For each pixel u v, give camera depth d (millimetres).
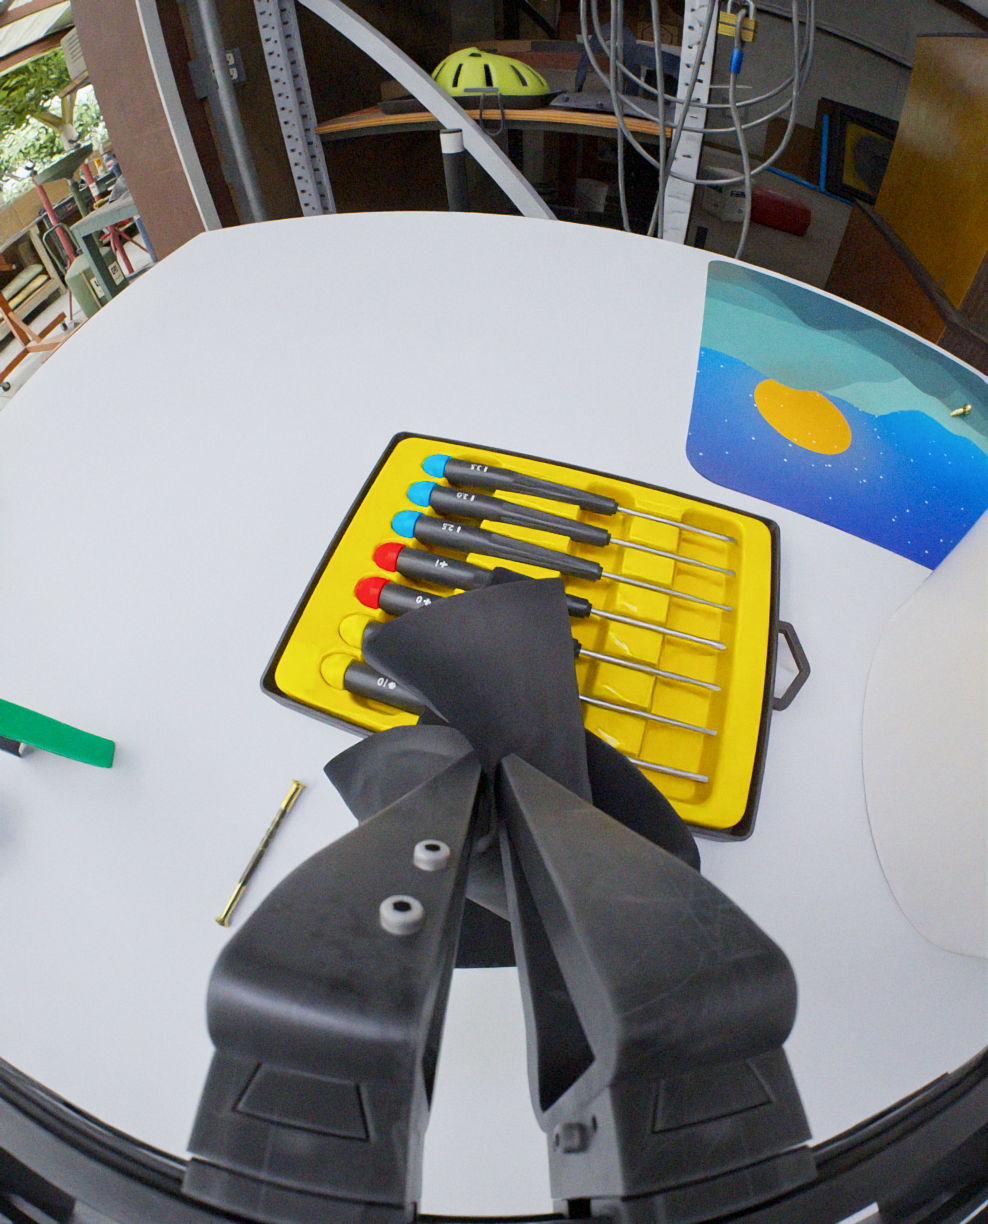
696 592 218
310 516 250
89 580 241
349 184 1062
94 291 1876
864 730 179
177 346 359
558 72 676
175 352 354
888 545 226
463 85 599
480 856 112
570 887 52
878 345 329
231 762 191
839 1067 111
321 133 720
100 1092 103
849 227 1426
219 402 307
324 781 188
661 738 188
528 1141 113
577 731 144
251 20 437
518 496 229
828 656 202
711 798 162
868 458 258
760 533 214
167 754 193
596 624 213
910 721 144
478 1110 122
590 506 225
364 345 324
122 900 159
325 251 426
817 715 189
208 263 462
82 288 1815
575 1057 54
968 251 680
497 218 444
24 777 183
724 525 223
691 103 465
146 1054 122
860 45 1681
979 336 742
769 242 2218
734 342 313
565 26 824
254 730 198
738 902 157
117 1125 94
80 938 146
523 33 1307
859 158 2823
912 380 306
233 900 160
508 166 713
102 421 318
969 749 107
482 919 160
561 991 61
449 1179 103
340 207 1084
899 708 155
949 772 115
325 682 190
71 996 130
